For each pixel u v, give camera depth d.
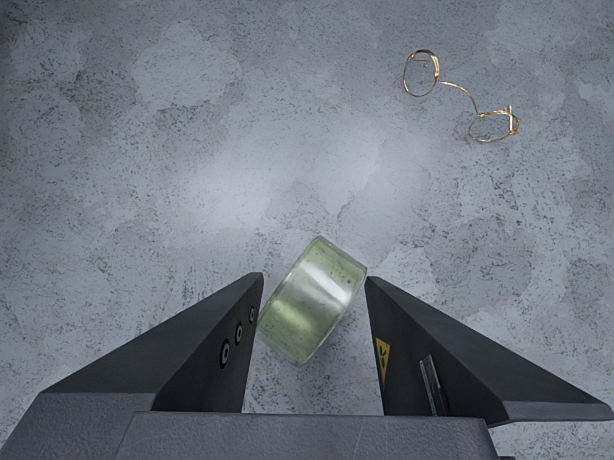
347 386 0.194
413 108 0.210
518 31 0.215
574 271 0.201
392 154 0.207
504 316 0.198
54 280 0.198
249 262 0.200
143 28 0.214
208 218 0.203
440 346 0.061
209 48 0.213
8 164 0.205
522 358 0.057
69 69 0.211
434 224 0.203
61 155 0.206
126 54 0.212
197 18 0.215
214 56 0.212
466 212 0.204
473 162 0.207
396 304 0.092
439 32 0.215
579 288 0.200
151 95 0.210
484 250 0.202
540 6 0.217
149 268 0.199
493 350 0.060
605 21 0.216
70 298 0.197
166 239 0.201
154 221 0.202
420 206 0.204
